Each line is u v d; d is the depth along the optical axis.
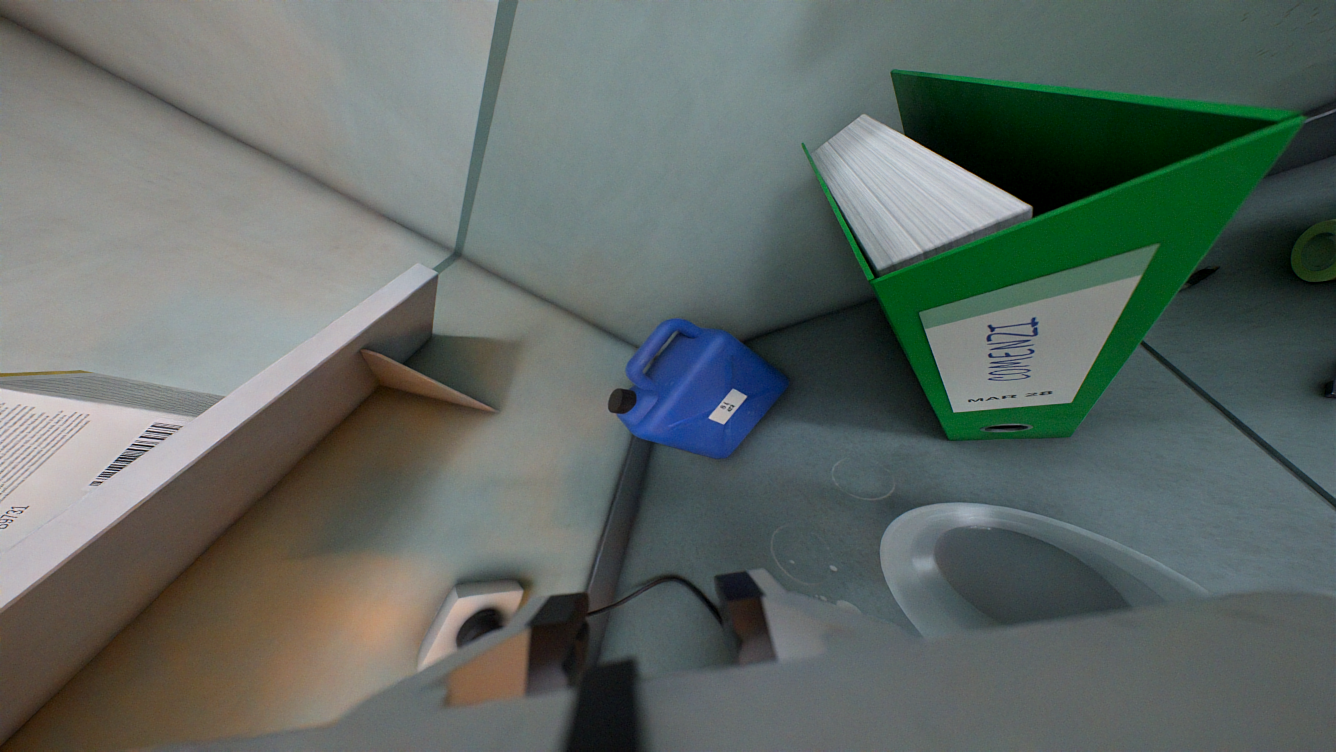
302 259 0.345
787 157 0.275
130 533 0.145
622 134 0.277
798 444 0.386
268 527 0.270
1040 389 0.160
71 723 0.193
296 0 0.223
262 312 0.310
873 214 0.138
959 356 0.140
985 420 0.214
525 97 0.260
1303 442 0.165
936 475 0.269
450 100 0.271
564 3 0.204
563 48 0.226
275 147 0.343
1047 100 0.098
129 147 0.284
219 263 0.300
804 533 0.320
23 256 0.232
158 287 0.270
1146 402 0.210
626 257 0.430
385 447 0.343
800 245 0.366
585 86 0.247
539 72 0.242
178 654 0.224
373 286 0.385
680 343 0.402
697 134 0.268
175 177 0.298
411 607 0.316
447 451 0.383
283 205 0.349
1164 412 0.203
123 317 0.253
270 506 0.274
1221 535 0.166
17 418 0.139
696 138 0.271
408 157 0.330
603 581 0.457
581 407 0.549
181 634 0.227
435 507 0.356
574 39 0.221
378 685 0.284
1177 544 0.174
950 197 0.112
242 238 0.317
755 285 0.446
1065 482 0.215
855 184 0.164
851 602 0.261
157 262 0.274
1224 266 0.220
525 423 0.466
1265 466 0.169
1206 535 0.169
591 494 0.506
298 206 0.358
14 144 0.244
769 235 0.359
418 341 0.369
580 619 0.063
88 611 0.160
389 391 0.362
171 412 0.164
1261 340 0.192
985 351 0.133
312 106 0.293
